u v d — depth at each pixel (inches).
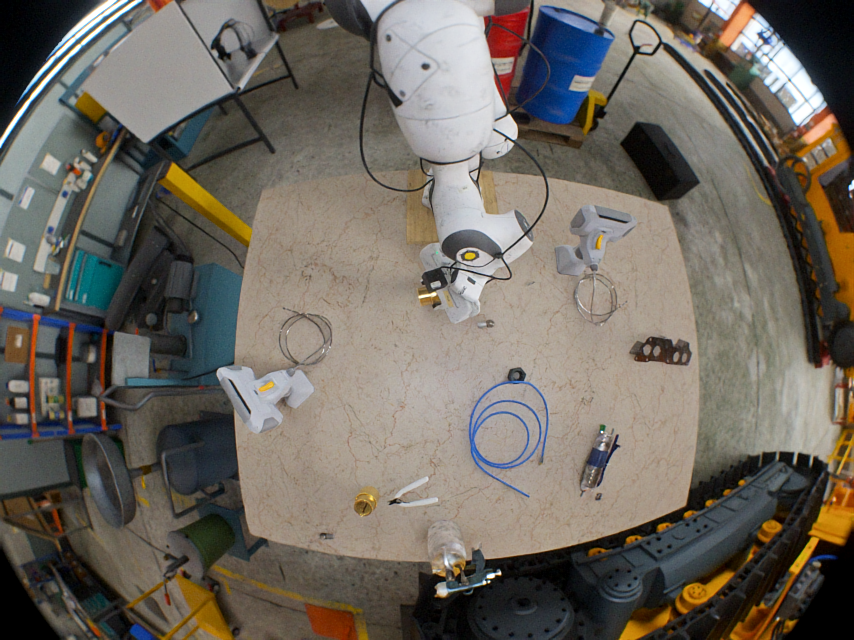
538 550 24.56
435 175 16.04
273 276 29.55
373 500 24.20
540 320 27.91
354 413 27.35
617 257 28.56
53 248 29.71
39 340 30.40
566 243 28.93
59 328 40.19
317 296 29.01
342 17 5.10
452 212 16.35
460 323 28.14
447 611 34.82
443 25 4.36
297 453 26.95
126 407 25.17
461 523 25.49
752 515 26.11
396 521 25.73
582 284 28.26
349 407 27.44
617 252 28.64
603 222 19.41
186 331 43.11
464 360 27.67
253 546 50.23
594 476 23.61
